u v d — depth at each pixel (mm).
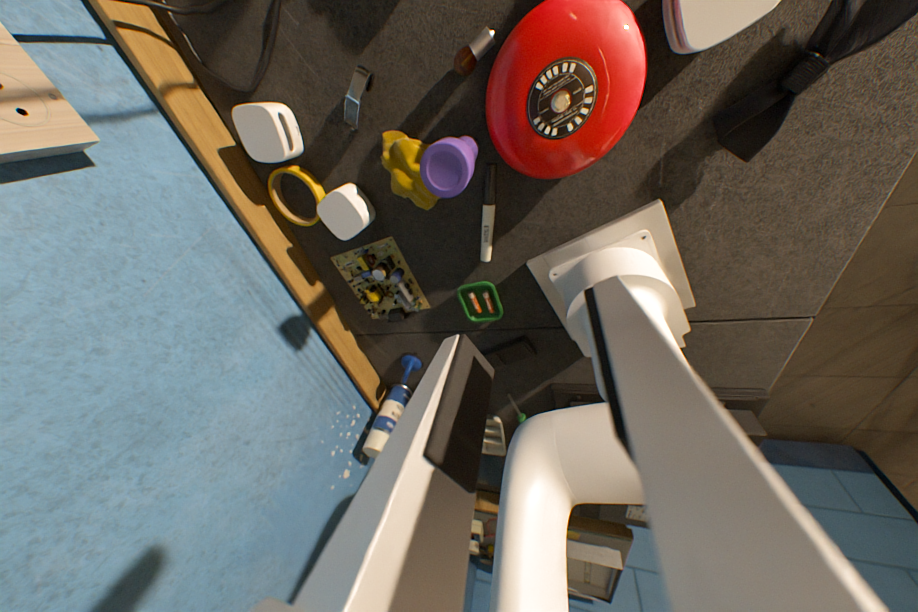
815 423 1465
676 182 326
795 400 1407
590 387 557
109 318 315
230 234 439
